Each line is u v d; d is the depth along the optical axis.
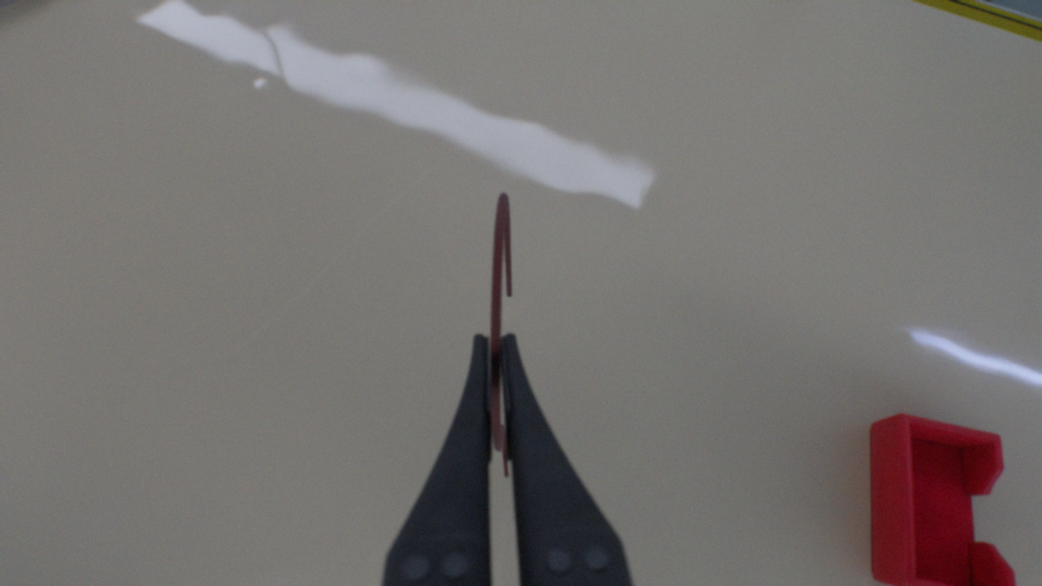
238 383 0.389
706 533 0.350
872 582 0.338
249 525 0.351
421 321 0.409
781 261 0.432
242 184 0.459
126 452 0.369
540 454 0.111
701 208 0.452
